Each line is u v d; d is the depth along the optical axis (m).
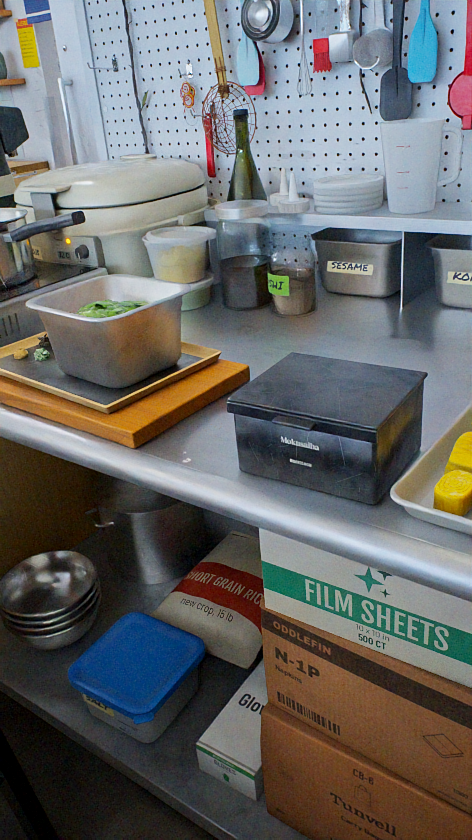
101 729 1.219
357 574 0.747
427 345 0.959
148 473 0.724
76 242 1.222
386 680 0.784
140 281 0.917
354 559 0.598
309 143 1.279
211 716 1.225
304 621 0.828
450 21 1.059
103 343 0.799
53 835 1.245
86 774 1.422
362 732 0.850
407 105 1.116
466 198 1.153
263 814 1.055
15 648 1.416
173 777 1.124
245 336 1.053
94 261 1.215
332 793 0.923
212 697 1.263
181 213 1.273
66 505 1.755
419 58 1.072
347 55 1.132
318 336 1.027
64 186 1.192
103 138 1.562
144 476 0.727
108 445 0.769
